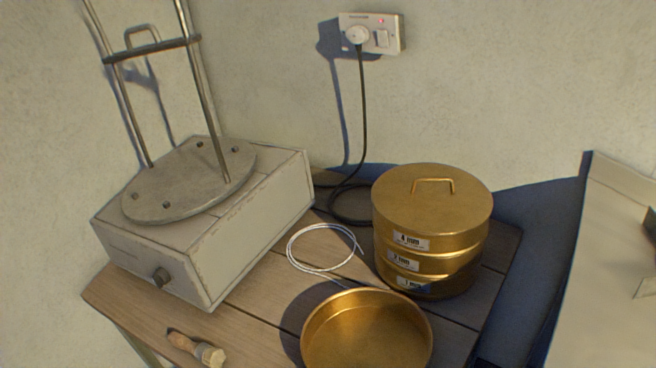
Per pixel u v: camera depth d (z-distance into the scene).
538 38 0.469
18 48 0.503
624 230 0.534
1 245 0.625
